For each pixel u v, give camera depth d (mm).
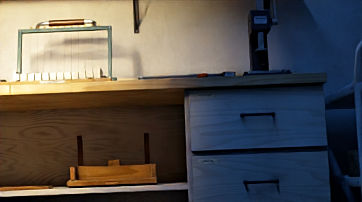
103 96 2649
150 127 3069
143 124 3070
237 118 2493
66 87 2484
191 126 2493
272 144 2482
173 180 3043
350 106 2872
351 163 2582
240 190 2467
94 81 2555
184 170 3047
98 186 2693
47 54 3136
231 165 2476
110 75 2811
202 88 2517
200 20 3142
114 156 3058
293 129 2486
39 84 2486
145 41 3136
